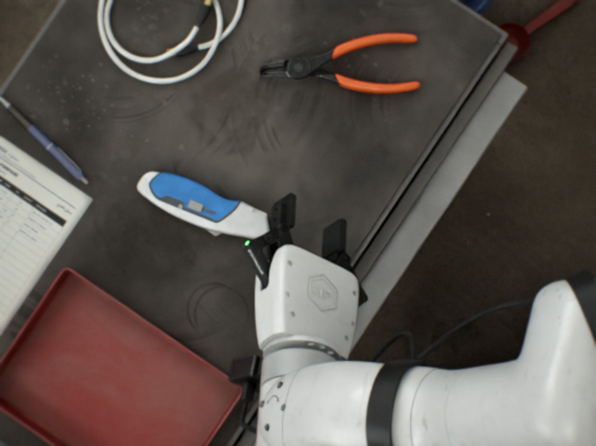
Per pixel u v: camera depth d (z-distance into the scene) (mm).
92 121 1534
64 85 1537
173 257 1523
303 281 1322
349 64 1531
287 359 1276
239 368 1361
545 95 2408
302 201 1523
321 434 1104
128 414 1511
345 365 1122
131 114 1533
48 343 1517
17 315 1523
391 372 1094
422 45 1531
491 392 1014
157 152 1530
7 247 1527
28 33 2434
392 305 2392
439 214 1549
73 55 1538
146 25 1539
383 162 1524
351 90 1530
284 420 1142
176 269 1522
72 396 1513
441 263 2395
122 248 1525
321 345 1293
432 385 1080
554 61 2411
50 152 1525
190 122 1531
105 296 1518
